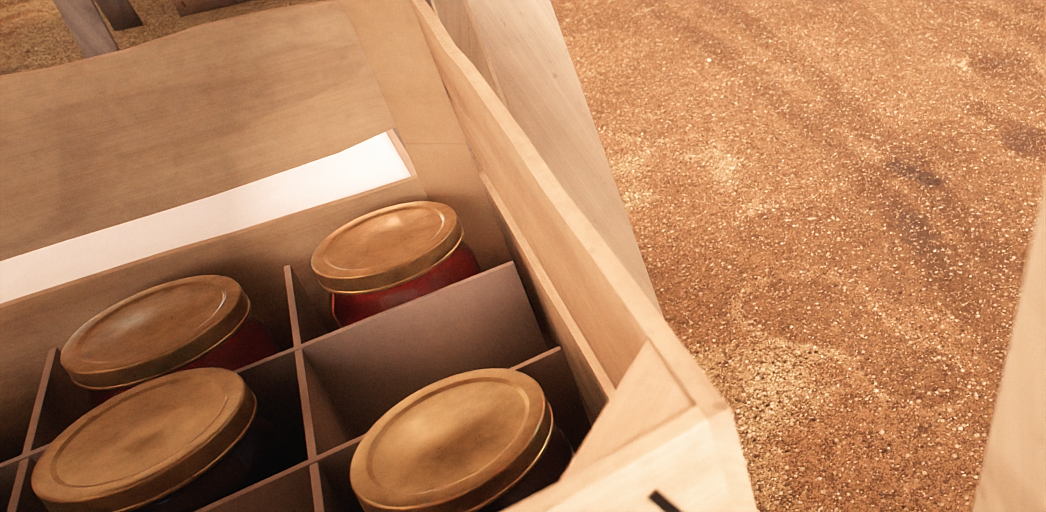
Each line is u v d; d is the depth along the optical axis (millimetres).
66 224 408
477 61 744
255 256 459
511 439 305
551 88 546
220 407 330
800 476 668
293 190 575
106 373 354
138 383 359
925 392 734
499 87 535
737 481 181
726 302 860
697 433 170
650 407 175
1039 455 132
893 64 1331
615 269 217
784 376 764
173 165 423
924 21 1476
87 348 368
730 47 1442
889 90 1252
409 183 491
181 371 349
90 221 412
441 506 284
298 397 389
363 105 463
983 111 1172
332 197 562
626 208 1027
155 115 412
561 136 554
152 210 425
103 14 1887
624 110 1262
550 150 552
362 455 303
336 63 448
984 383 738
